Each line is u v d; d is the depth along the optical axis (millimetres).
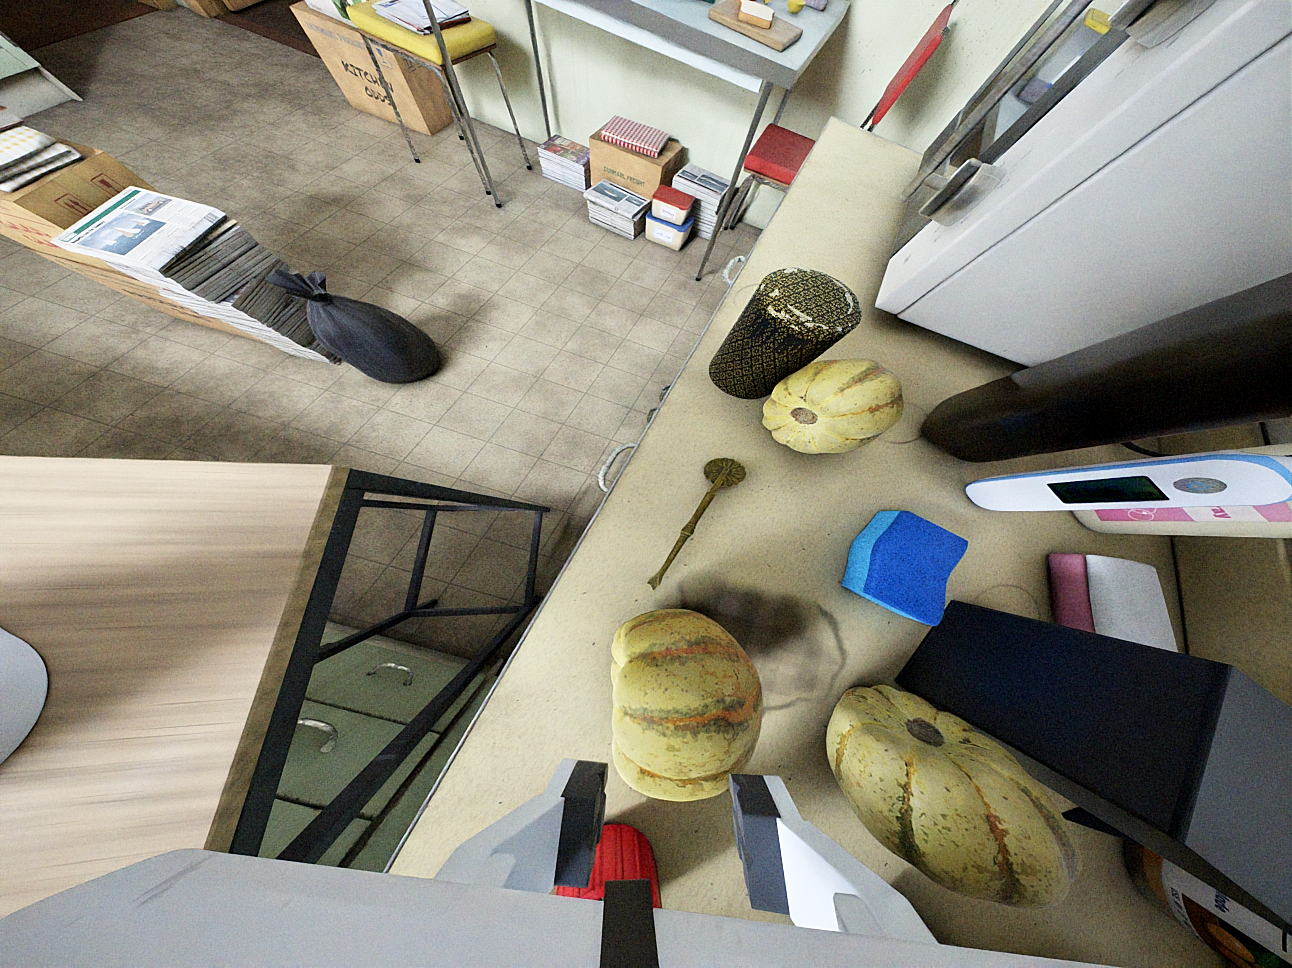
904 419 282
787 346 183
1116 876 195
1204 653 246
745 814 65
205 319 987
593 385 1235
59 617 182
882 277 338
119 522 200
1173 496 169
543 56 1290
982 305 265
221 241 735
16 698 164
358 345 898
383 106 1436
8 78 1137
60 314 1002
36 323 983
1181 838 105
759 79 819
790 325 169
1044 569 257
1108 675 148
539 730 171
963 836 118
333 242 1241
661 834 166
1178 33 145
